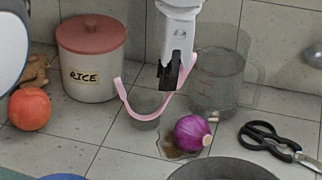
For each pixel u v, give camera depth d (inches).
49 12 51.49
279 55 47.91
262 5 45.66
